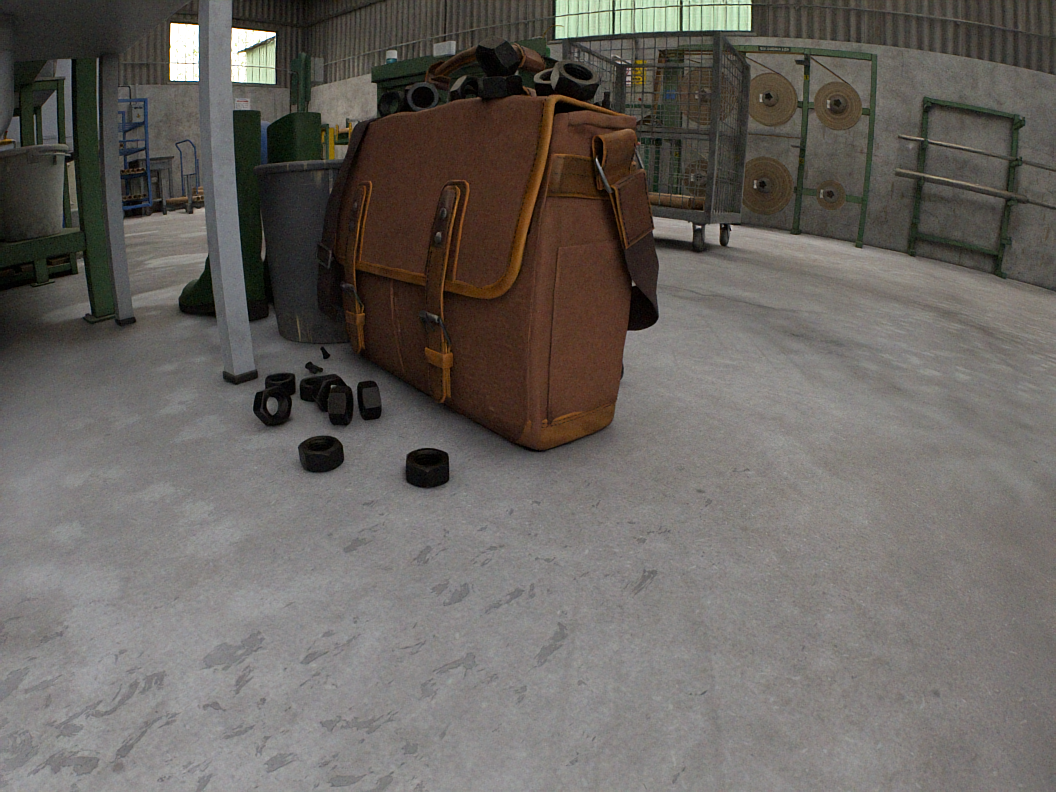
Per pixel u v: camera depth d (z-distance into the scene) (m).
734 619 0.304
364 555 0.365
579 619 0.311
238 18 7.123
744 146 2.312
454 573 0.351
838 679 0.249
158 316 1.001
